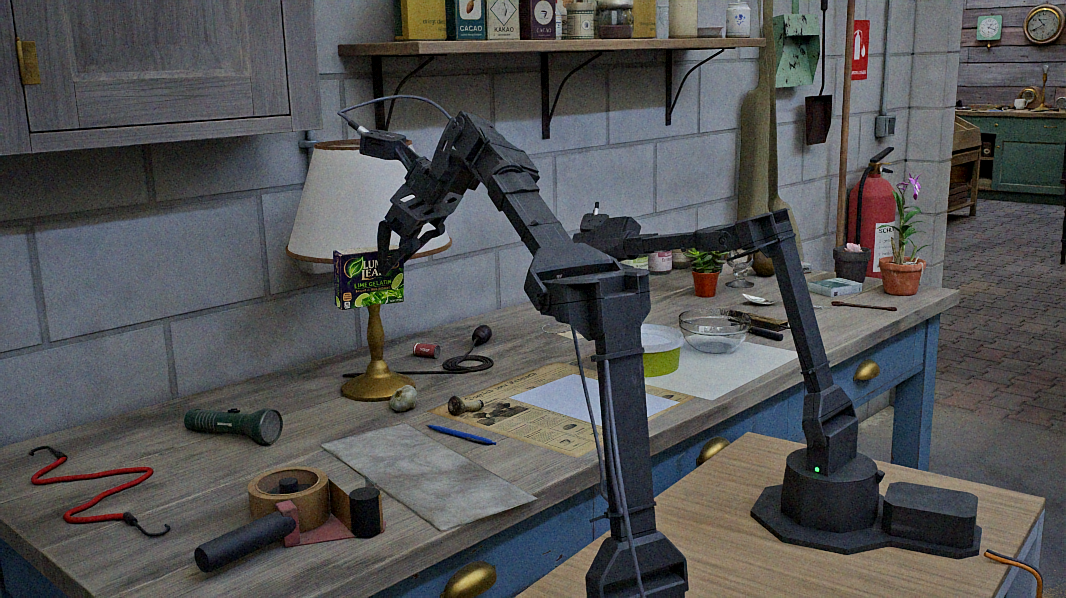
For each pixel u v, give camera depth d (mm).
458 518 1256
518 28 1929
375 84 1949
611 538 965
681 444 1647
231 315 1800
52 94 1328
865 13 3400
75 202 1569
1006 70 9486
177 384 1742
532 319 2198
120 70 1396
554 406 1652
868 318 2142
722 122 2859
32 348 1556
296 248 1614
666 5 2591
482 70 2158
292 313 1894
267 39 1546
